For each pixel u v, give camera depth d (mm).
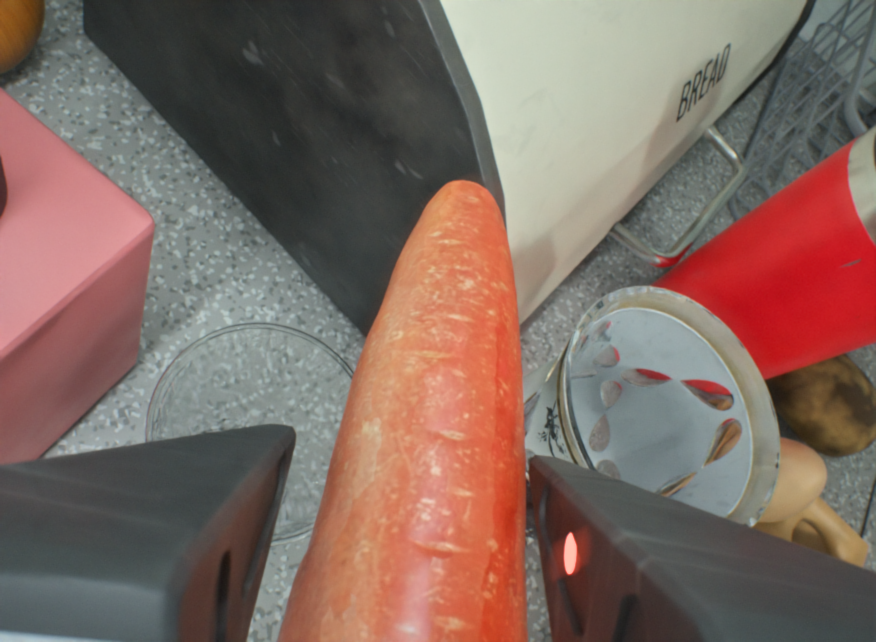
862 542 401
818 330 323
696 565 61
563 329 414
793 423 433
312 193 313
